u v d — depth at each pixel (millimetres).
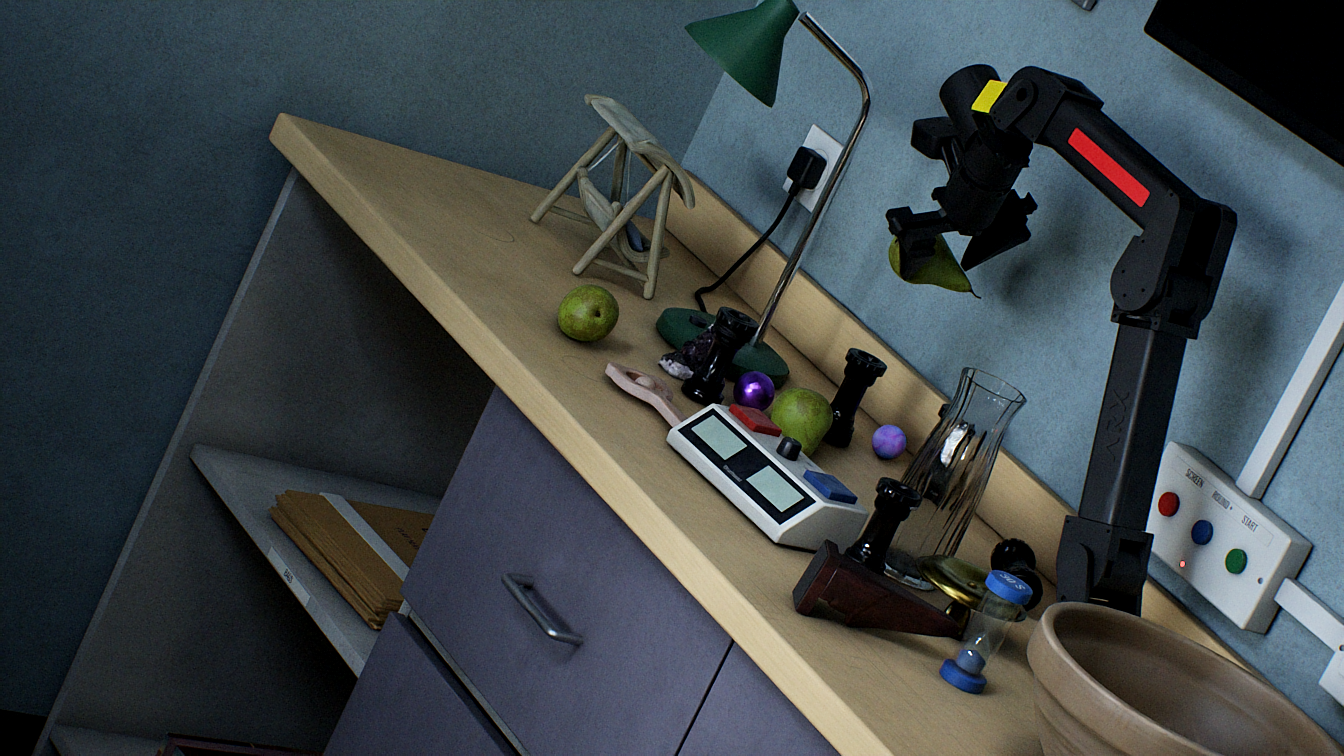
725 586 3151
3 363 3970
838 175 3771
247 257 4057
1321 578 3341
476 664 3476
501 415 3530
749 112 4195
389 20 4001
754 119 4184
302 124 3941
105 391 4050
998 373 3756
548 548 3421
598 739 3296
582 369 3553
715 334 3619
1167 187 3315
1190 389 3528
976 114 3507
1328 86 3365
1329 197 3432
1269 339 3457
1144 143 3652
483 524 3516
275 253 4014
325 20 3963
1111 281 3322
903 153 3955
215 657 4233
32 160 3872
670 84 4222
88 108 3875
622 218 3854
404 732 3551
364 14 3983
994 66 3862
